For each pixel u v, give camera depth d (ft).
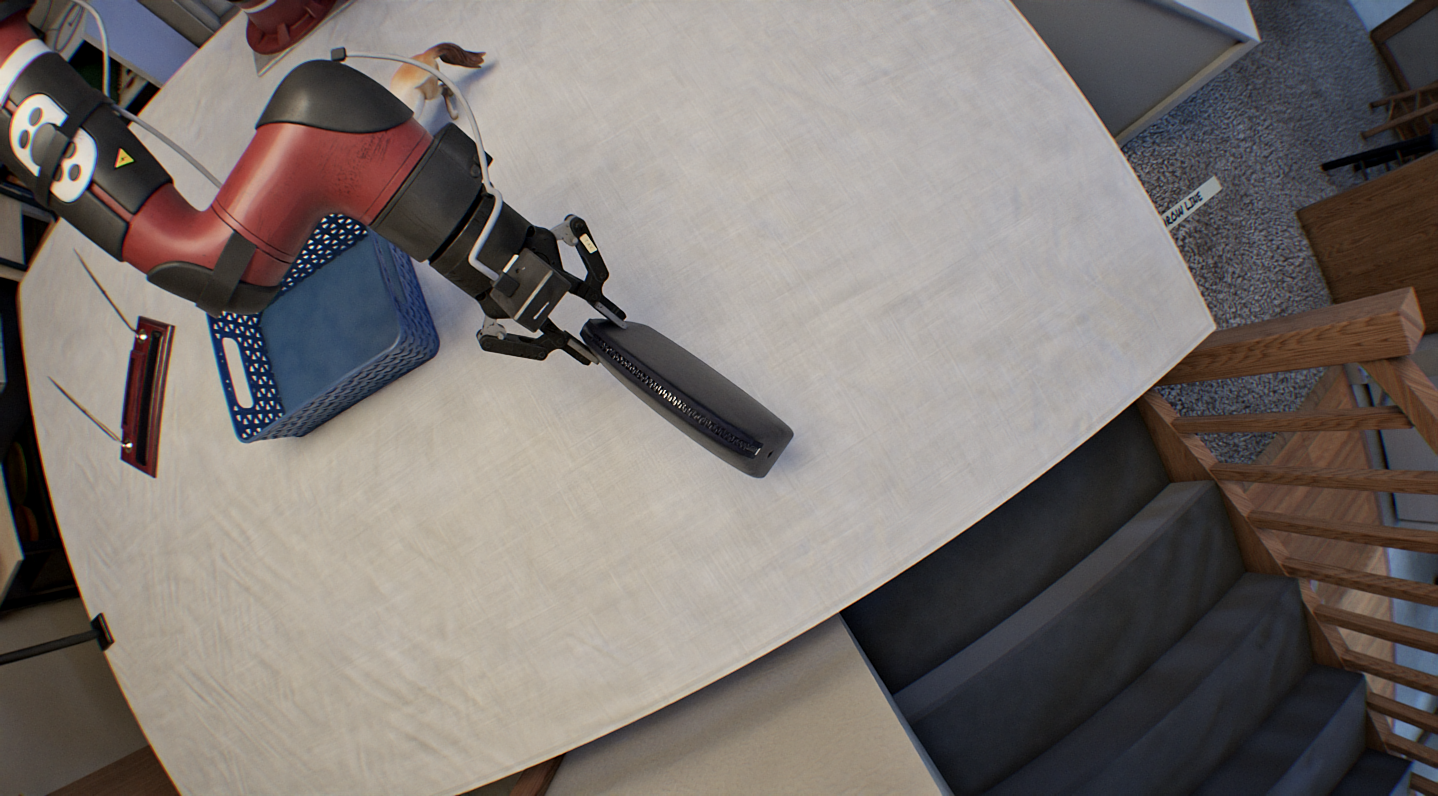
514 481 2.302
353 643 2.249
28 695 2.625
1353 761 2.324
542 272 1.350
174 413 2.308
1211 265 5.150
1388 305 1.745
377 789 2.198
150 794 2.909
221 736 2.193
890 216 2.375
